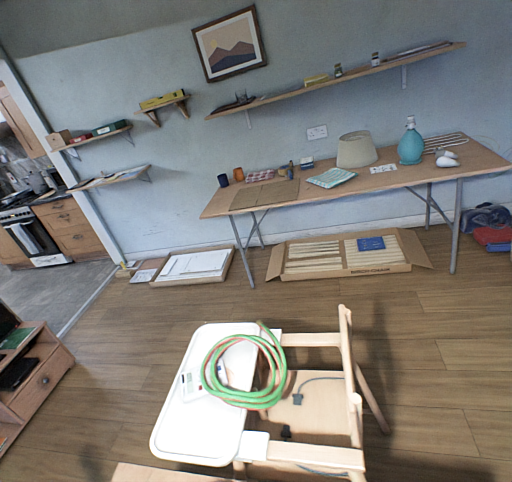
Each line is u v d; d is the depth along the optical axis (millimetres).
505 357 1430
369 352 1652
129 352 2191
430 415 1317
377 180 1753
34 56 2376
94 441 1672
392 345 1648
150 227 3111
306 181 2047
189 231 3030
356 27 1849
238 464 764
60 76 2421
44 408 1974
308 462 673
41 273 3897
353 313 1909
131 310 2628
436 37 1795
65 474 1561
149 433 1619
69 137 2620
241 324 1060
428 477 1147
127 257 3425
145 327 2379
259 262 2690
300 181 2077
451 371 1446
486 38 1751
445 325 1658
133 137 2584
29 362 1964
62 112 2596
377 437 1304
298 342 952
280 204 1867
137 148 2634
